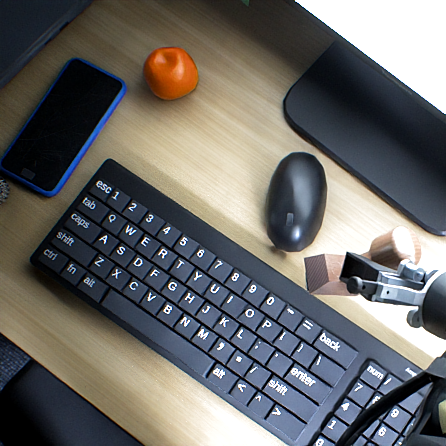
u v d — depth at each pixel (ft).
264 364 2.920
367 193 3.114
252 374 2.908
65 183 3.122
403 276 2.364
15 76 3.213
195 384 2.963
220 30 3.255
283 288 2.967
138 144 3.155
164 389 2.960
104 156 3.145
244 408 2.903
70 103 3.155
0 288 3.037
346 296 3.031
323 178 3.062
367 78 3.169
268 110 3.184
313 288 2.627
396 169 3.092
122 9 3.274
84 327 3.007
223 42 3.244
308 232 3.007
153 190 3.042
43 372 3.912
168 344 2.936
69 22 3.243
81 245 3.005
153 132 3.165
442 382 2.109
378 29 2.551
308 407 2.883
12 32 3.180
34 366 3.936
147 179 3.125
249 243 3.073
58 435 3.835
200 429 2.930
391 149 3.108
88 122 3.139
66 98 3.159
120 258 2.992
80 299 3.028
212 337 2.934
